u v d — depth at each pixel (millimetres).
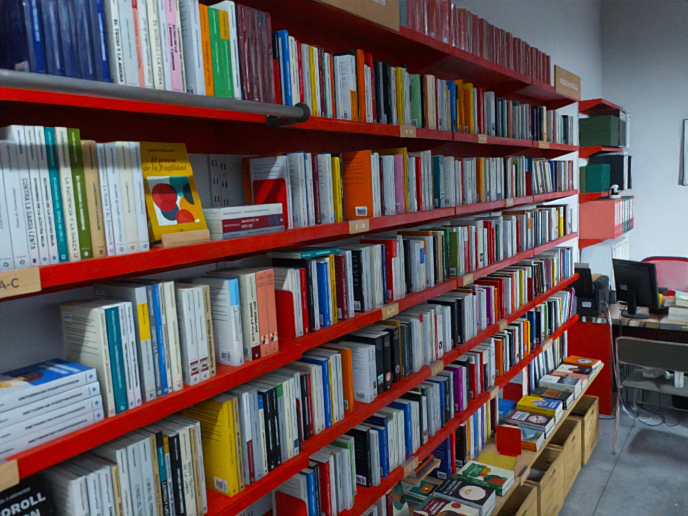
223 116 1237
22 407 929
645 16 5342
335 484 1753
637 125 5501
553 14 4209
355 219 1780
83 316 1064
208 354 1250
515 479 2540
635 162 5553
